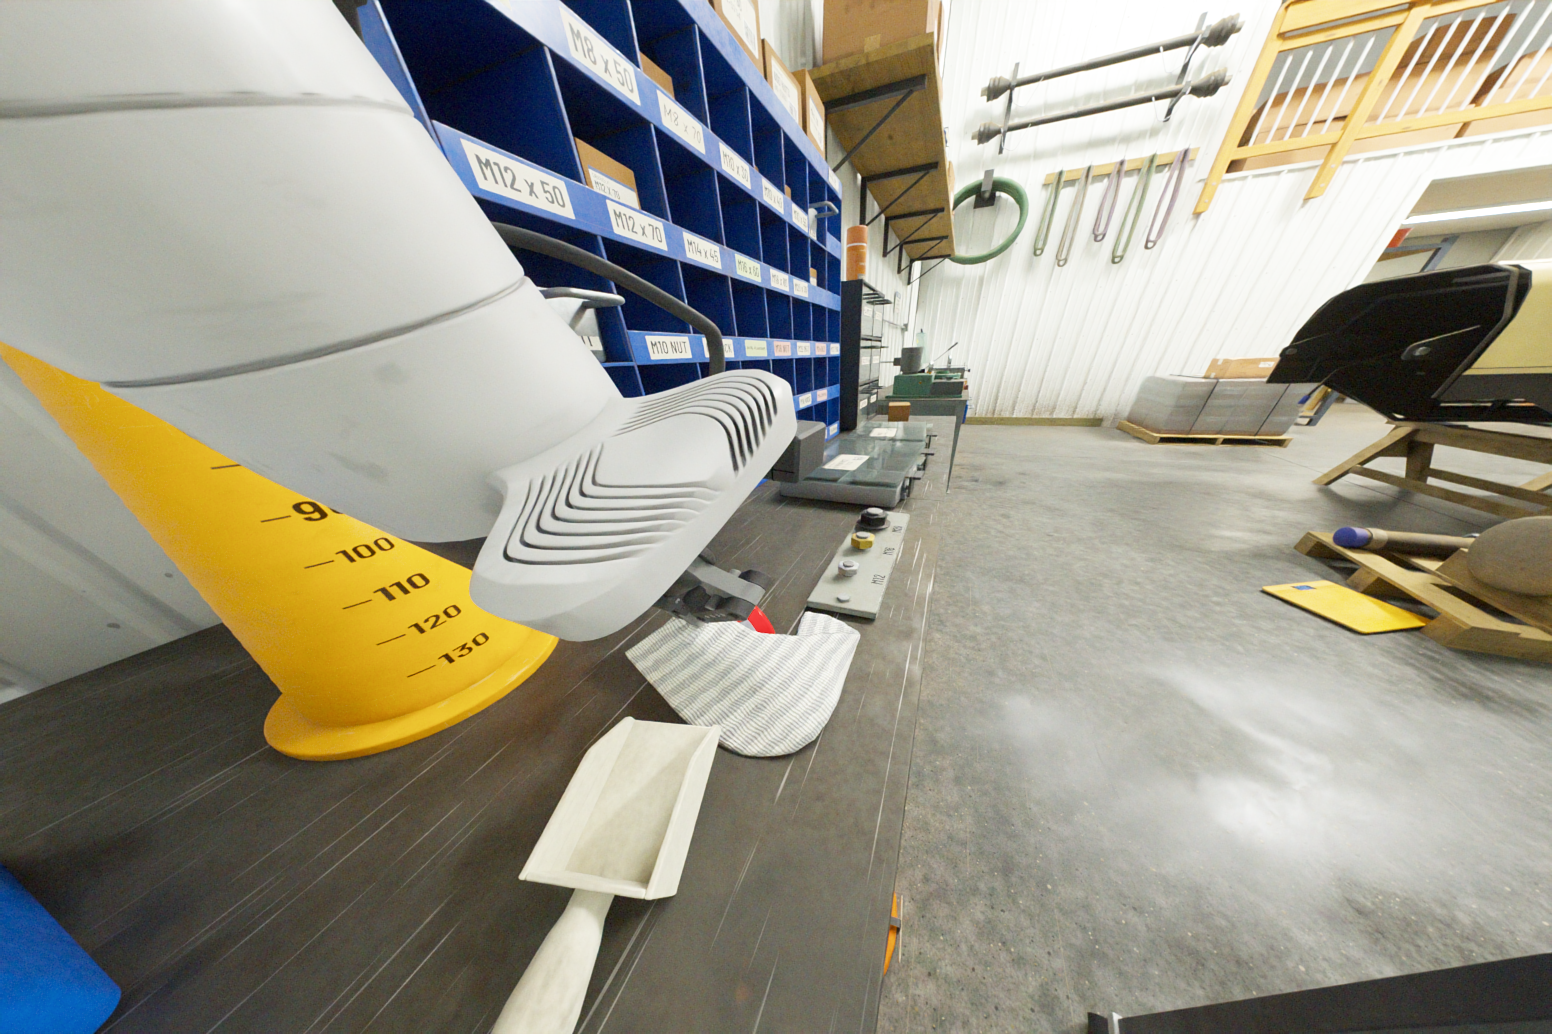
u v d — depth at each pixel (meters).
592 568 0.058
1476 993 0.242
